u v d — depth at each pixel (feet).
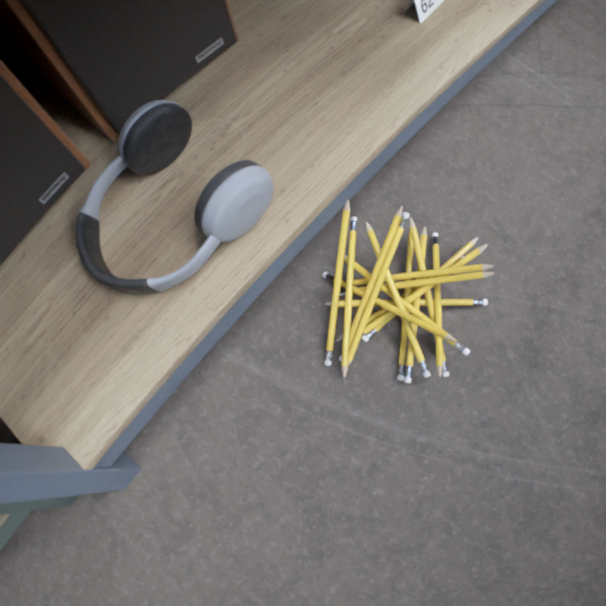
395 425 1.733
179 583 1.577
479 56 1.731
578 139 2.058
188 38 1.462
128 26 1.244
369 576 1.597
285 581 1.588
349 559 1.611
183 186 1.536
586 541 1.625
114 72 1.329
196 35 1.479
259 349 1.799
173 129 1.432
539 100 2.113
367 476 1.686
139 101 1.498
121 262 1.466
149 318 1.419
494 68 2.160
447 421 1.737
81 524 1.620
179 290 1.442
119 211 1.514
